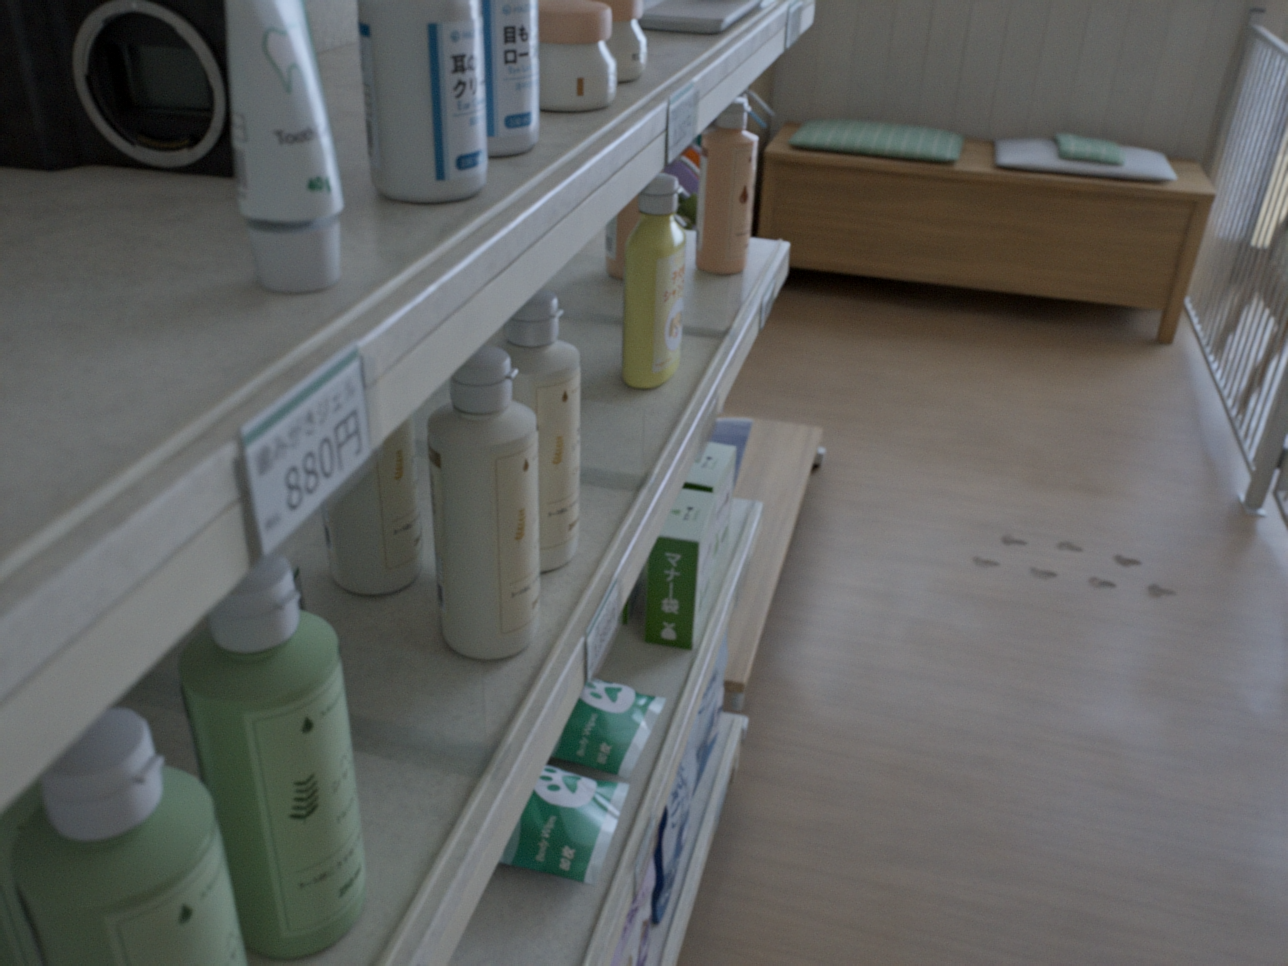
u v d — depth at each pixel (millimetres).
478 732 567
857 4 3352
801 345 3084
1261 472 2357
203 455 266
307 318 340
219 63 441
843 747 1732
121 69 469
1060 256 3159
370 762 547
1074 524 2322
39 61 445
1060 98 3329
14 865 323
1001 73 3339
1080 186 3034
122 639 244
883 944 1428
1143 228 3070
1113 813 1635
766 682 1858
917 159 3170
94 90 460
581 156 516
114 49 458
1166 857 1568
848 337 3144
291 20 325
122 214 419
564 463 657
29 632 217
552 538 676
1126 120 3312
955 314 3323
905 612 2039
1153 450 2618
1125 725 1798
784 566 2153
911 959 1411
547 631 640
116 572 239
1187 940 1451
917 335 3174
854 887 1503
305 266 352
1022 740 1760
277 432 289
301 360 313
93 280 360
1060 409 2791
